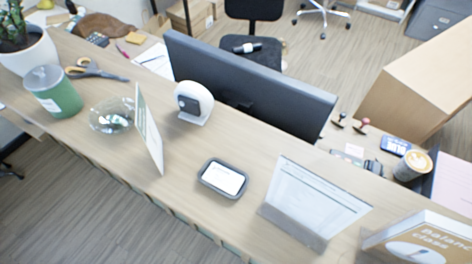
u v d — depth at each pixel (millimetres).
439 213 584
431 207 591
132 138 671
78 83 773
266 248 533
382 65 2463
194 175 619
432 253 417
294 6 2982
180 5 2503
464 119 2123
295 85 683
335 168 640
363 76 2373
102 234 1553
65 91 649
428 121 1058
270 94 738
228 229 552
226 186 590
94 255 1489
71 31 1412
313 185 415
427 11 2480
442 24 2495
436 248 399
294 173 422
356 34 2721
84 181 1736
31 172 1761
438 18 2476
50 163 1802
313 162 647
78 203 1653
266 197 564
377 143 1089
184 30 2500
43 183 1720
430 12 2473
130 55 1349
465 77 1095
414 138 1148
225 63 738
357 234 553
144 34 1449
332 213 445
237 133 689
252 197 593
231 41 1877
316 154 660
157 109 727
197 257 1498
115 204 1656
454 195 870
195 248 1525
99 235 1550
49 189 1698
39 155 1834
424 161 922
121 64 823
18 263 1455
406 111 1118
